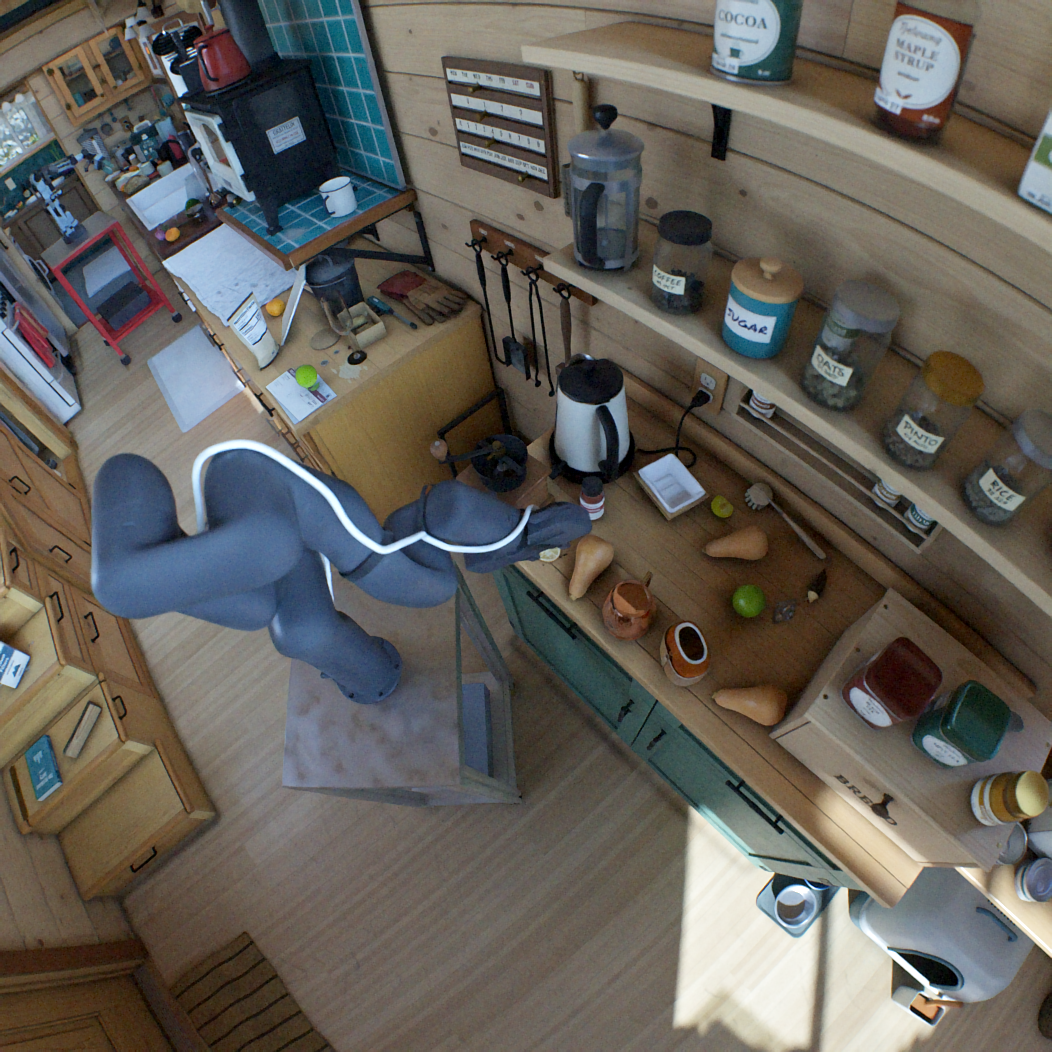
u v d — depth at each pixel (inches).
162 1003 50.51
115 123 106.46
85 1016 40.00
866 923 46.32
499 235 46.02
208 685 74.82
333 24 37.93
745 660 35.46
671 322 27.74
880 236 22.08
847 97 15.26
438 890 58.91
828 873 33.85
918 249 20.92
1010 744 23.45
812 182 23.00
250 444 18.67
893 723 23.51
